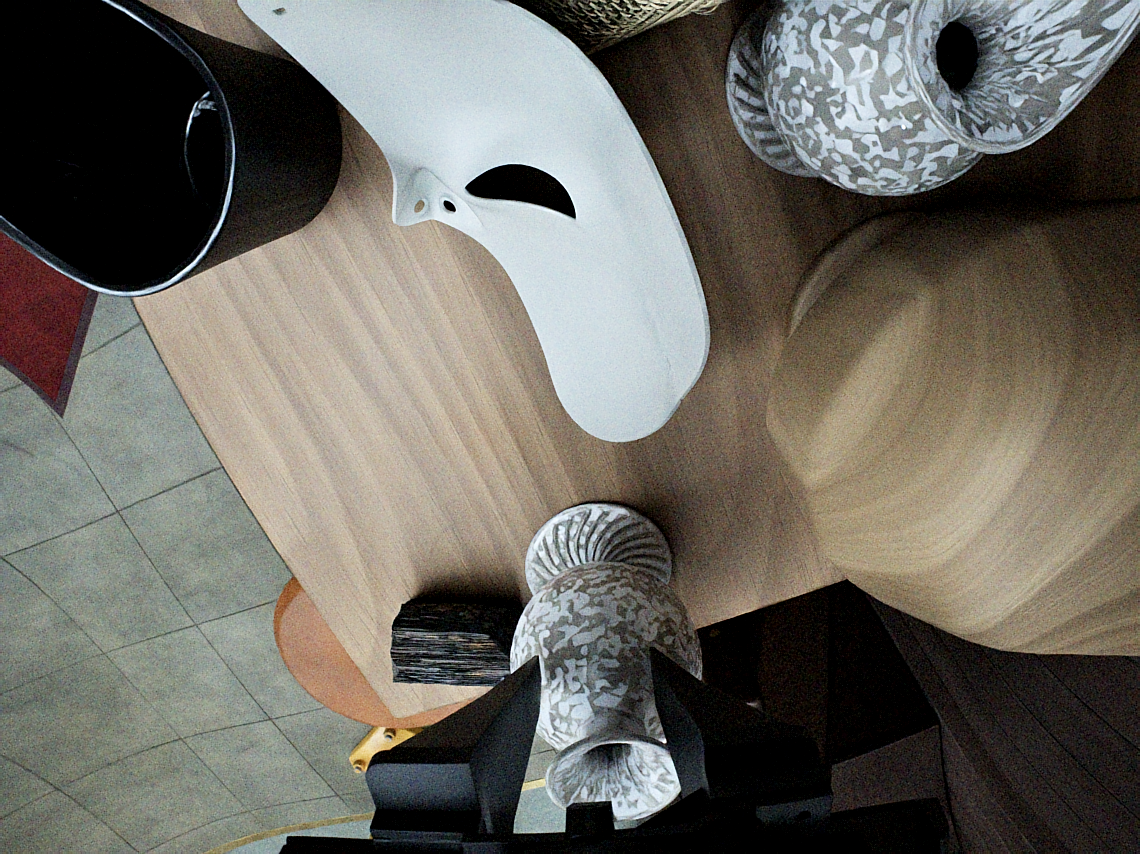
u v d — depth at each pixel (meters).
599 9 0.153
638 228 0.170
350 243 0.263
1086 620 0.138
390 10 0.146
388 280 0.269
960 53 0.192
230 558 1.357
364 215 0.259
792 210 0.263
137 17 0.146
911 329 0.157
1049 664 0.500
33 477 1.274
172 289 0.267
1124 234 0.140
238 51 0.178
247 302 0.271
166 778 1.644
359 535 0.316
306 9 0.140
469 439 0.298
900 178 0.175
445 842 0.149
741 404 0.295
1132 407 0.120
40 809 1.641
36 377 1.183
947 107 0.136
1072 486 0.125
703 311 0.152
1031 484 0.128
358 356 0.282
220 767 1.630
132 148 0.209
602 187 0.188
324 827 1.731
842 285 0.199
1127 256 0.135
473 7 0.140
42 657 1.463
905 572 0.155
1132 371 0.120
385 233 0.262
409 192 0.243
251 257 0.264
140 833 1.713
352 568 0.323
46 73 0.174
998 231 0.159
